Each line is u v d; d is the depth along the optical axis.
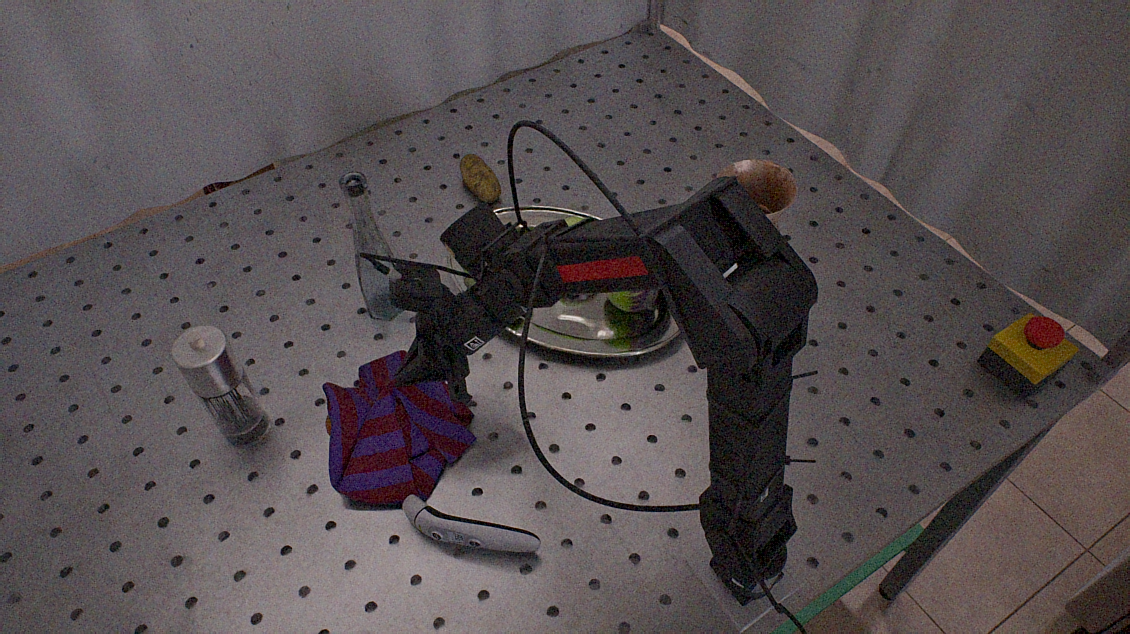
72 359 1.019
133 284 1.098
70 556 0.854
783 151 1.252
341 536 0.863
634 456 0.918
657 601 0.813
